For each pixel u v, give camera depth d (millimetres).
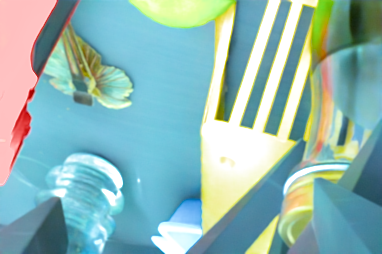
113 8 405
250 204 219
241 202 224
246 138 317
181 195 582
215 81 331
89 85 468
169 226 557
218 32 379
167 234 571
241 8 370
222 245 216
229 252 217
